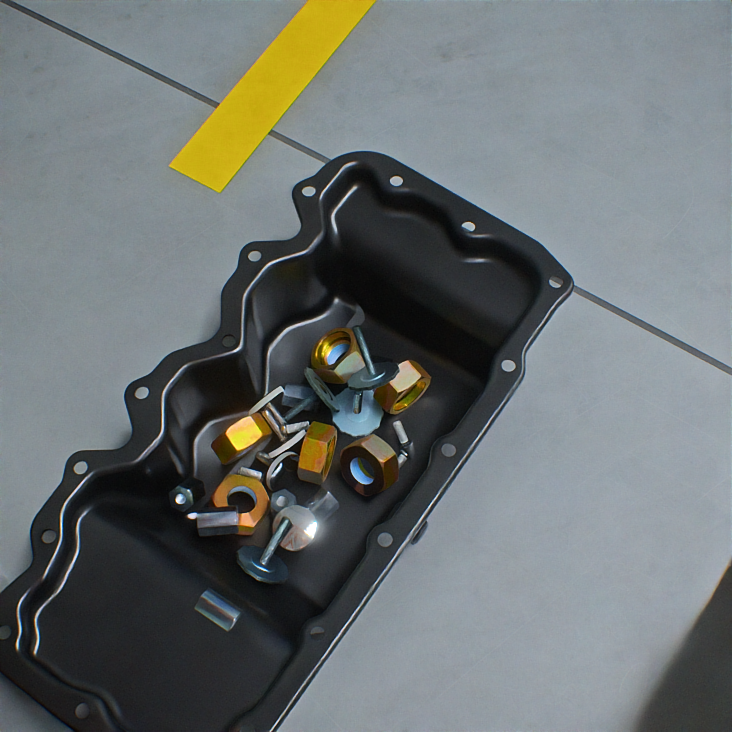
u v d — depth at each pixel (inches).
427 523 30.92
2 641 27.14
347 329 32.83
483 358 32.45
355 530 31.68
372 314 34.30
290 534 30.44
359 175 32.73
